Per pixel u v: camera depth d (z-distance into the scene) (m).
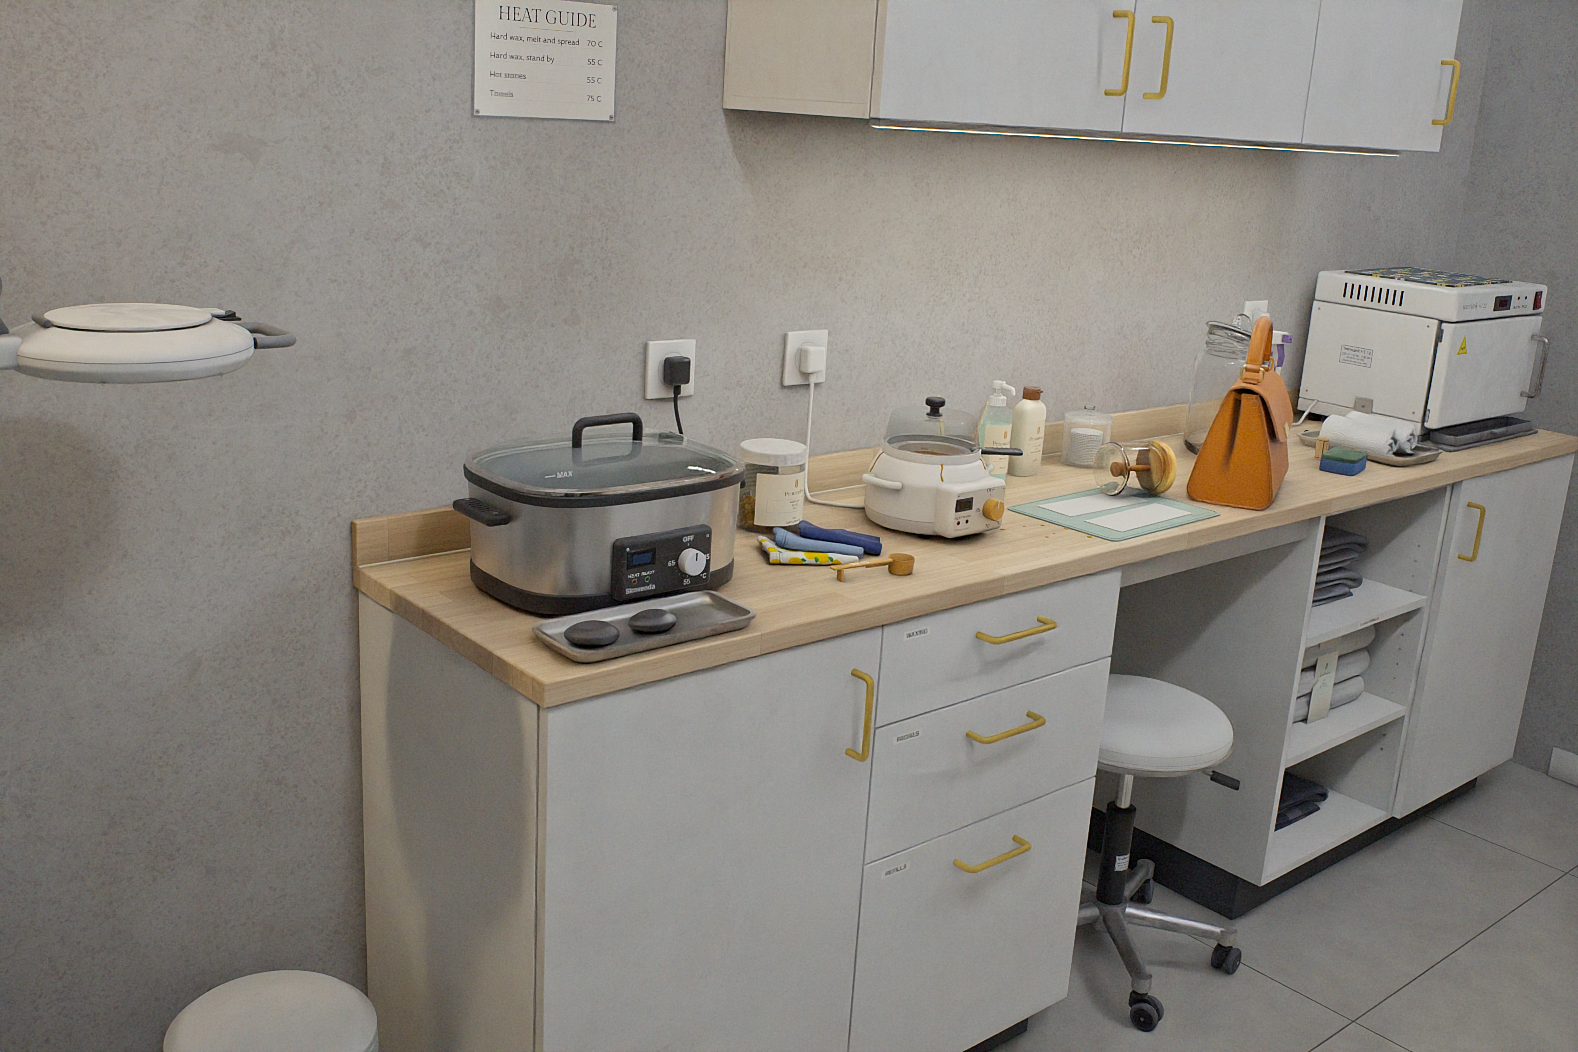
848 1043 2.081
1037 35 2.037
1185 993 2.644
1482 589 3.129
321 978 1.887
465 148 1.875
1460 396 3.078
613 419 1.851
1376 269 3.270
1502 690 3.341
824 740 1.892
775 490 2.135
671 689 1.702
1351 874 3.106
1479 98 3.564
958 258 2.510
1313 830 3.033
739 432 2.287
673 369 2.134
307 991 1.840
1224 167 2.944
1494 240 3.589
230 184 1.695
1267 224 3.092
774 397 2.316
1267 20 2.377
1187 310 2.978
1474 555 2.980
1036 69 2.052
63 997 1.795
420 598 1.801
